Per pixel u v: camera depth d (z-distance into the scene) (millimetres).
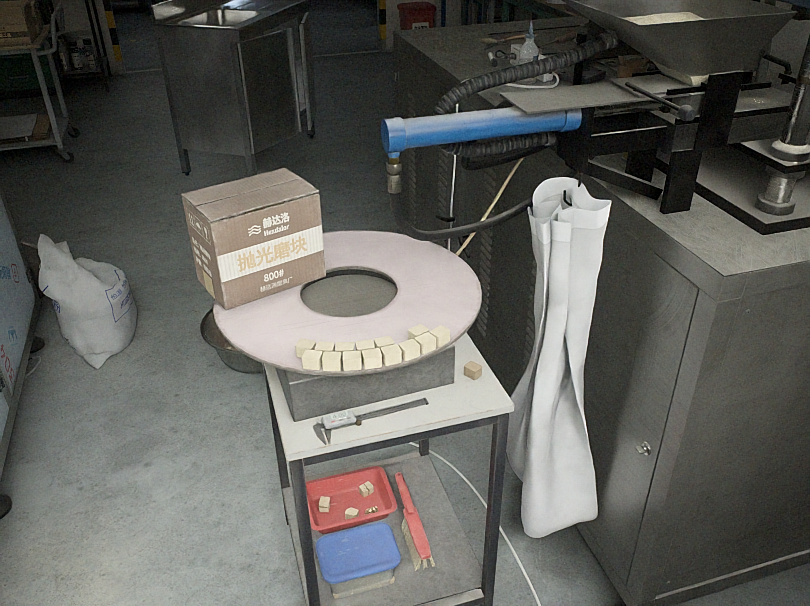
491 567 1705
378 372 1403
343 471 2118
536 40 2652
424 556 1790
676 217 1392
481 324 2389
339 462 2365
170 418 2557
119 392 2682
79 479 2314
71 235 3776
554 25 2866
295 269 1477
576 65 2110
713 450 1469
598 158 1656
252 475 2320
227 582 1984
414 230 1345
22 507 2218
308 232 1455
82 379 2750
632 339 1513
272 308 1430
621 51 1449
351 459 2376
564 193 1347
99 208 4055
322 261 1509
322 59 6827
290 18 4345
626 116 1399
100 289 2723
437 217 2535
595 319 1651
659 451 1492
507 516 2167
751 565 1770
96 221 3914
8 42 4200
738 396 1400
